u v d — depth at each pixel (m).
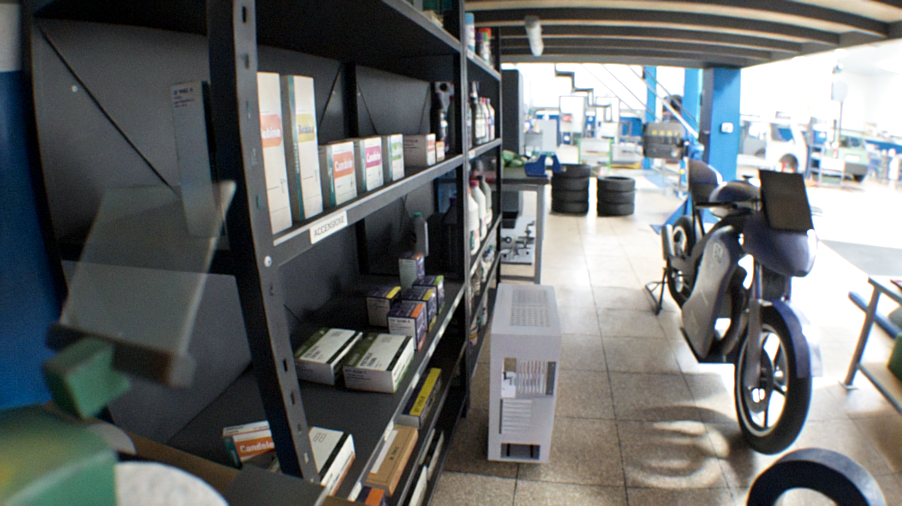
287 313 1.294
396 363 1.023
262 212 0.459
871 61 10.320
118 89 0.661
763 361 1.444
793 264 1.306
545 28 3.334
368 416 0.925
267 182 0.504
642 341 2.431
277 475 0.260
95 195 0.641
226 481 0.422
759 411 1.420
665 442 1.616
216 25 0.382
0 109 0.453
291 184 0.573
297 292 1.347
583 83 16.304
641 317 2.729
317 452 0.730
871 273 3.212
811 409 1.653
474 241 2.008
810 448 0.274
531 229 3.993
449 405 1.768
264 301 0.470
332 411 0.940
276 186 0.522
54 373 0.114
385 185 0.874
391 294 1.320
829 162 8.321
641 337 2.477
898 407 1.327
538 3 2.661
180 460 0.445
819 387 1.796
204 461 0.448
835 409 1.614
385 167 0.901
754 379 1.456
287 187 0.545
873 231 4.709
